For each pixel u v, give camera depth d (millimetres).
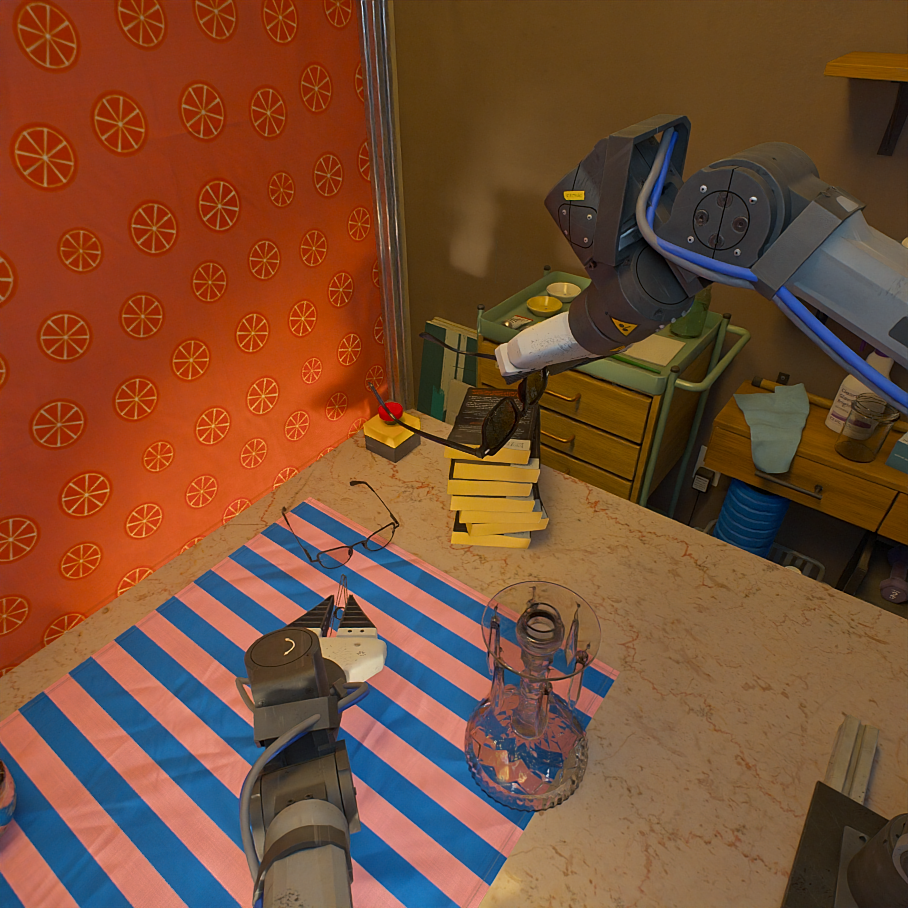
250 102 727
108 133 619
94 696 720
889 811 618
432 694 719
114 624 799
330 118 825
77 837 604
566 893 566
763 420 1422
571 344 485
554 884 571
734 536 1570
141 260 692
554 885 571
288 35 734
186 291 750
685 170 1421
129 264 683
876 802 625
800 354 1466
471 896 564
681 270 369
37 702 714
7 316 607
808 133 1247
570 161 1575
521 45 1507
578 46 1429
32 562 720
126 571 829
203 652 765
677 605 817
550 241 1721
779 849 593
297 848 383
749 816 616
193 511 883
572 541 908
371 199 938
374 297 1024
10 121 553
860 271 316
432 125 1768
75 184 612
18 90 549
